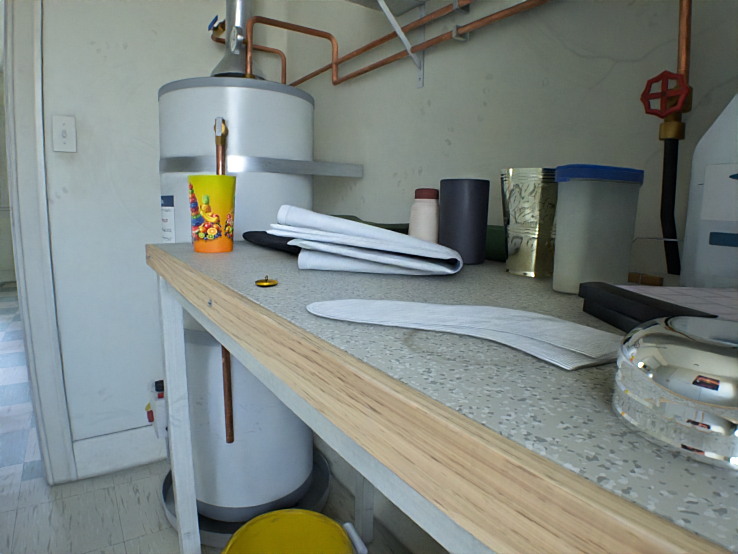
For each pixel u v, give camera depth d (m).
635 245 0.672
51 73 1.266
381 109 1.198
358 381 0.214
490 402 0.182
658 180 0.634
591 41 0.699
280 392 0.377
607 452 0.142
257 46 1.557
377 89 1.207
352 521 1.325
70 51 1.284
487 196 0.606
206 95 1.053
